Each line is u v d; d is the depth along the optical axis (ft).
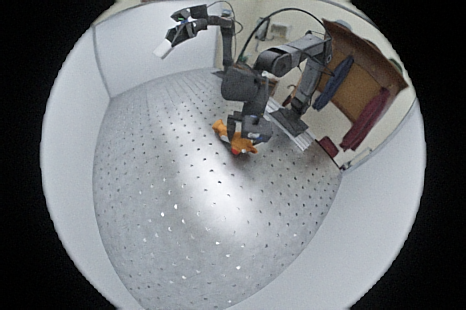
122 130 1.307
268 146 1.537
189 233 0.837
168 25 1.314
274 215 1.040
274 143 1.589
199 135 1.461
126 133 1.290
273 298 0.370
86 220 0.363
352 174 1.192
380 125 1.509
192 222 0.900
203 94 2.057
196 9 0.523
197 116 1.662
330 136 3.620
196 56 2.645
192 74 2.688
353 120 2.458
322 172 1.446
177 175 1.124
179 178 1.111
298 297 0.258
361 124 1.879
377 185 0.505
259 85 0.705
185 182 1.100
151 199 0.926
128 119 1.451
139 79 2.112
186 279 0.558
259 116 0.686
